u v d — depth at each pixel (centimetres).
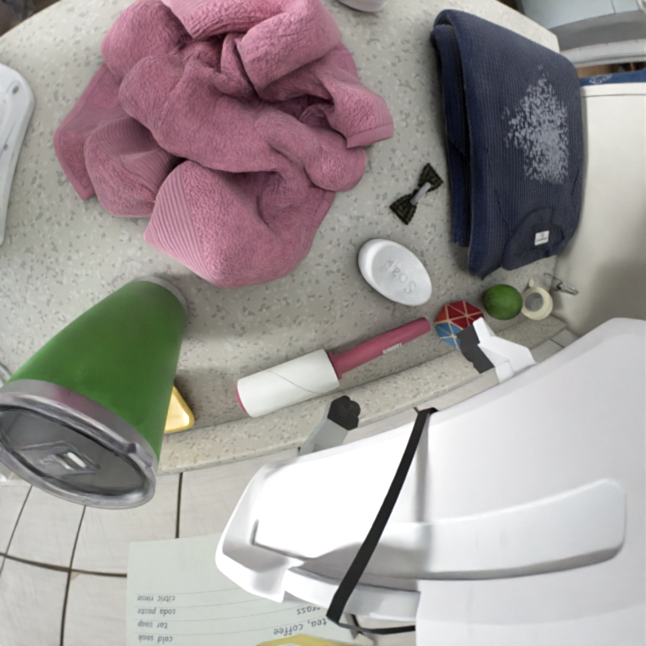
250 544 9.2
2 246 13.5
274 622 11.6
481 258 24.0
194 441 28.5
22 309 16.9
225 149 13.5
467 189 22.0
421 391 30.7
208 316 23.8
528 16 52.6
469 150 19.3
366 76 16.1
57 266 16.8
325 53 10.6
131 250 18.7
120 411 8.2
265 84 11.6
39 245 15.2
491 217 21.5
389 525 5.8
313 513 8.3
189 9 7.0
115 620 9.4
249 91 12.9
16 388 5.5
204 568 15.9
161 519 20.4
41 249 15.4
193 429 30.5
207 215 14.5
